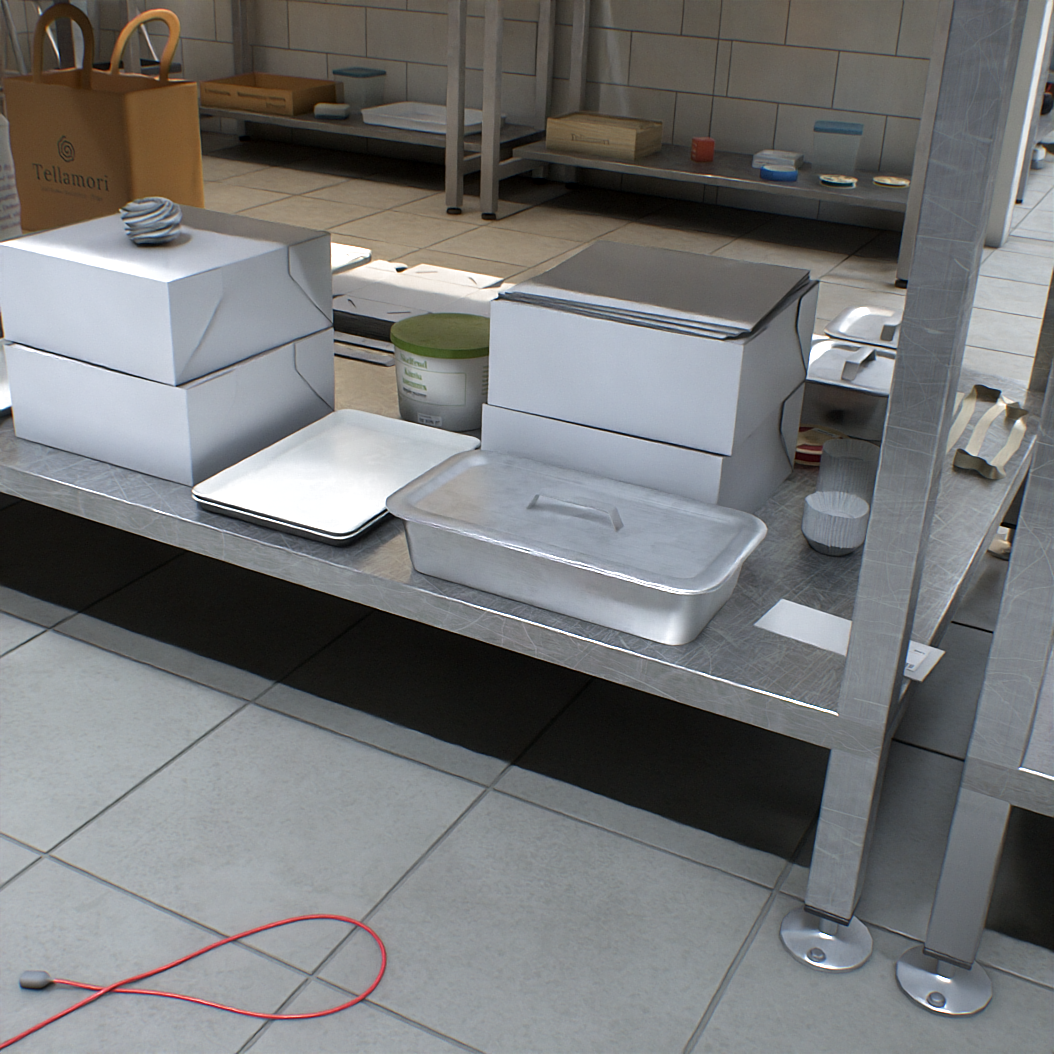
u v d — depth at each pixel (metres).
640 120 3.717
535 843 1.278
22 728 1.413
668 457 1.271
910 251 3.090
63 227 1.495
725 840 1.292
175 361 1.347
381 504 1.360
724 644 1.152
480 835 1.285
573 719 1.469
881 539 0.989
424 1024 1.071
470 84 4.092
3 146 1.871
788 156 3.556
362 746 1.408
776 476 1.440
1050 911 1.217
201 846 1.254
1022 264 3.386
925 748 1.446
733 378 1.216
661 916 1.194
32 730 1.410
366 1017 1.074
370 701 1.485
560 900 1.207
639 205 3.824
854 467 1.360
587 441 1.306
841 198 3.292
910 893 1.233
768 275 1.382
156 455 1.406
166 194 2.213
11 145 2.226
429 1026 1.069
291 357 1.500
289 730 1.429
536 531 1.194
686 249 3.383
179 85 2.180
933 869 1.265
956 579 1.278
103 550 1.785
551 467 1.313
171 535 1.348
